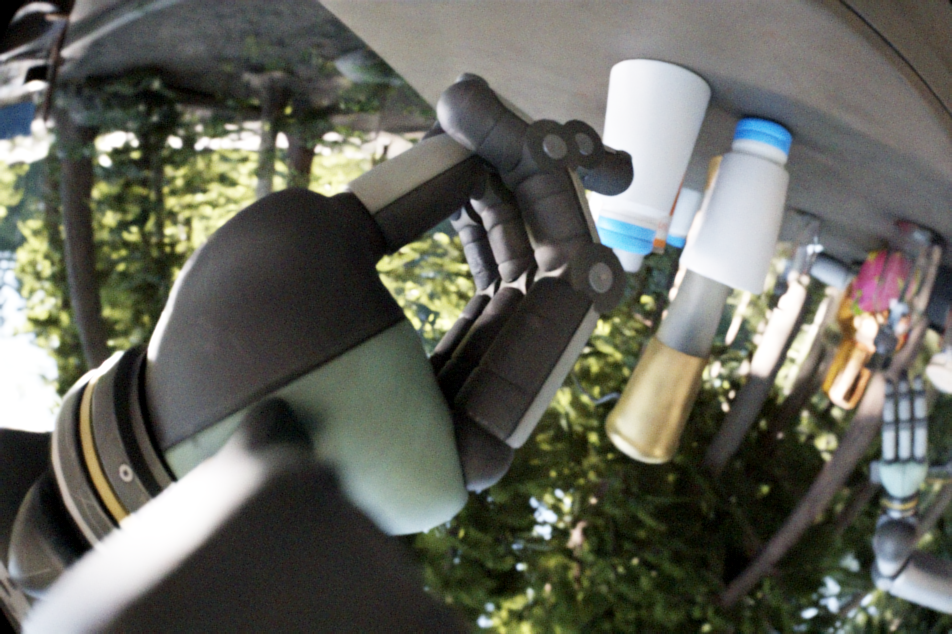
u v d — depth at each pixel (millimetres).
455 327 123
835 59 76
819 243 572
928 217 142
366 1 139
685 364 345
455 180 92
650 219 191
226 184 2992
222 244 60
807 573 3873
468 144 82
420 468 61
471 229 123
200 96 3321
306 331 53
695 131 167
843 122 116
